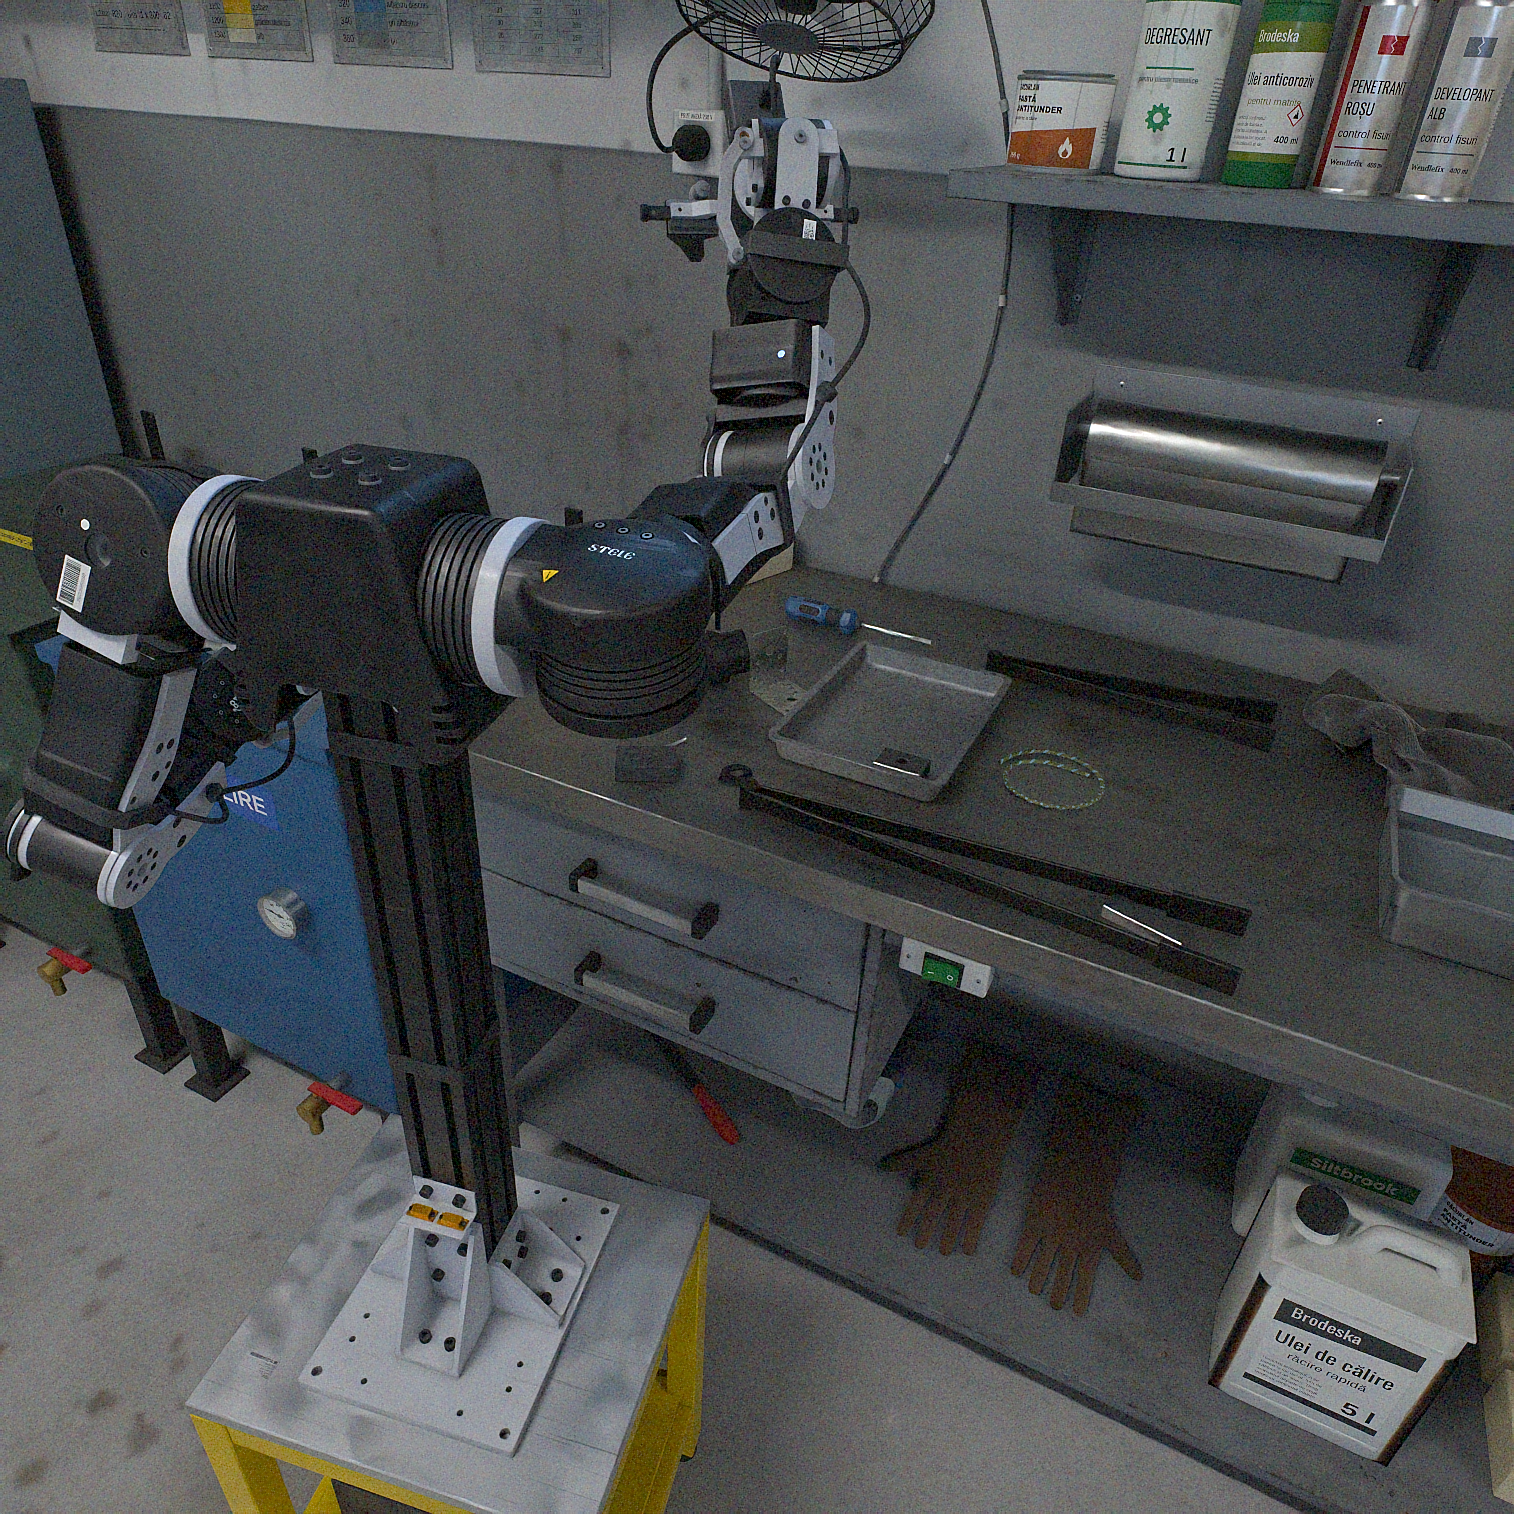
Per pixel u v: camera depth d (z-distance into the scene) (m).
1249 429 1.151
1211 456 1.159
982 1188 1.410
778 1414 1.360
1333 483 1.117
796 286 0.720
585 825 1.098
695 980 1.131
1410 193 0.988
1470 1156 1.379
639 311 1.517
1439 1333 1.038
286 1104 1.732
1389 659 1.280
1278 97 0.999
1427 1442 1.178
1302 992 0.840
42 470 1.893
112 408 2.133
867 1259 1.332
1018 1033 1.673
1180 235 1.180
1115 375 1.272
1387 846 0.952
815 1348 1.434
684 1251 1.034
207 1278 1.476
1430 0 0.933
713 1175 1.425
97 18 1.710
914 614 1.433
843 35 1.037
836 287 1.377
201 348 1.945
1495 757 1.081
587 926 1.171
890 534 1.498
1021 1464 1.324
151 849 0.733
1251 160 1.030
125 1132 1.671
